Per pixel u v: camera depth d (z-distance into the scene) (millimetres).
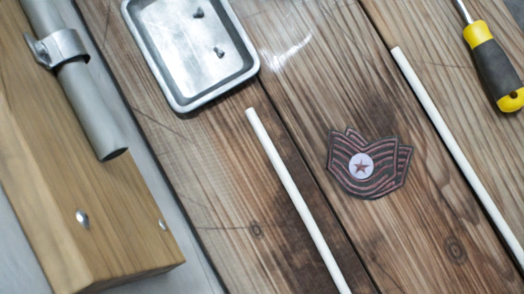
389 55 702
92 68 641
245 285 681
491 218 674
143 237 384
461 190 679
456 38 699
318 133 696
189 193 696
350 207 684
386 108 694
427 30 702
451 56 697
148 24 719
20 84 307
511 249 663
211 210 692
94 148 378
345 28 708
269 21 714
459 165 677
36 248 264
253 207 690
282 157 695
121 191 393
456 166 685
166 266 407
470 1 703
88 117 376
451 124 688
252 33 714
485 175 679
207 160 699
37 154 277
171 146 704
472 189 681
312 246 681
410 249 675
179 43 714
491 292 664
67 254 262
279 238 684
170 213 631
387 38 704
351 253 678
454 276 668
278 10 715
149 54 699
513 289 663
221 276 683
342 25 708
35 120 300
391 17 706
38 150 281
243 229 688
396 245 676
